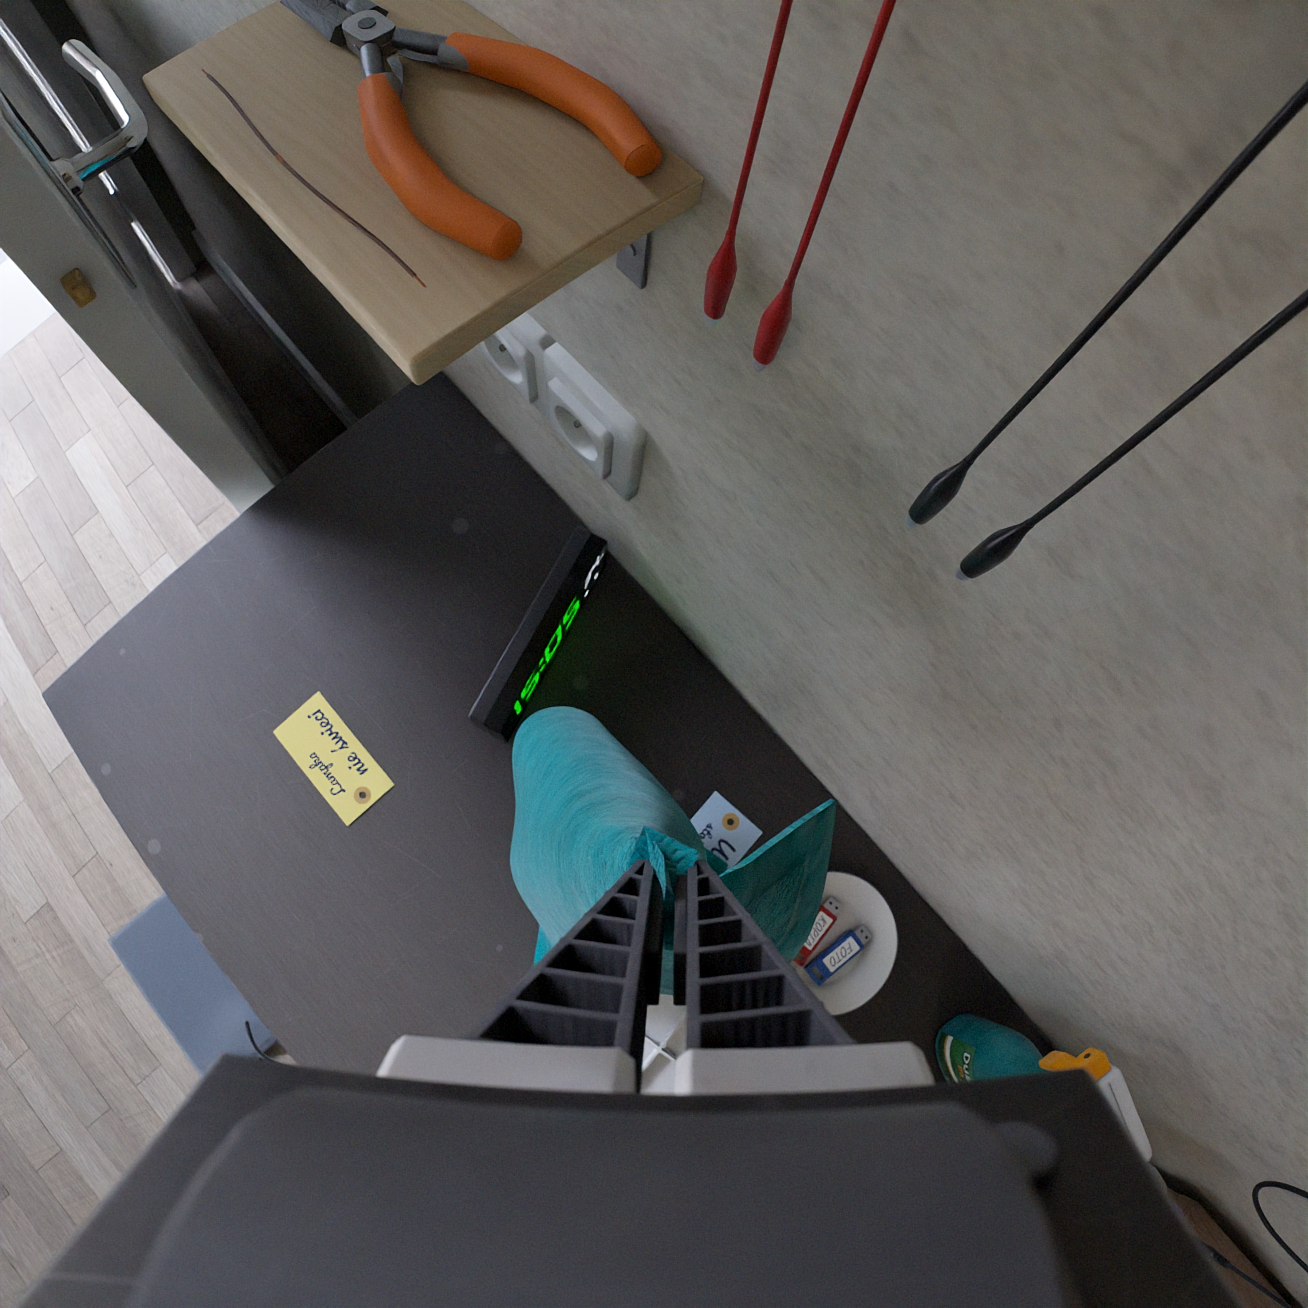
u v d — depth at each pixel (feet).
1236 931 0.941
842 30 0.554
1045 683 0.992
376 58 0.802
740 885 0.561
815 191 0.727
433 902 1.952
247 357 4.794
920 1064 0.242
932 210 0.634
